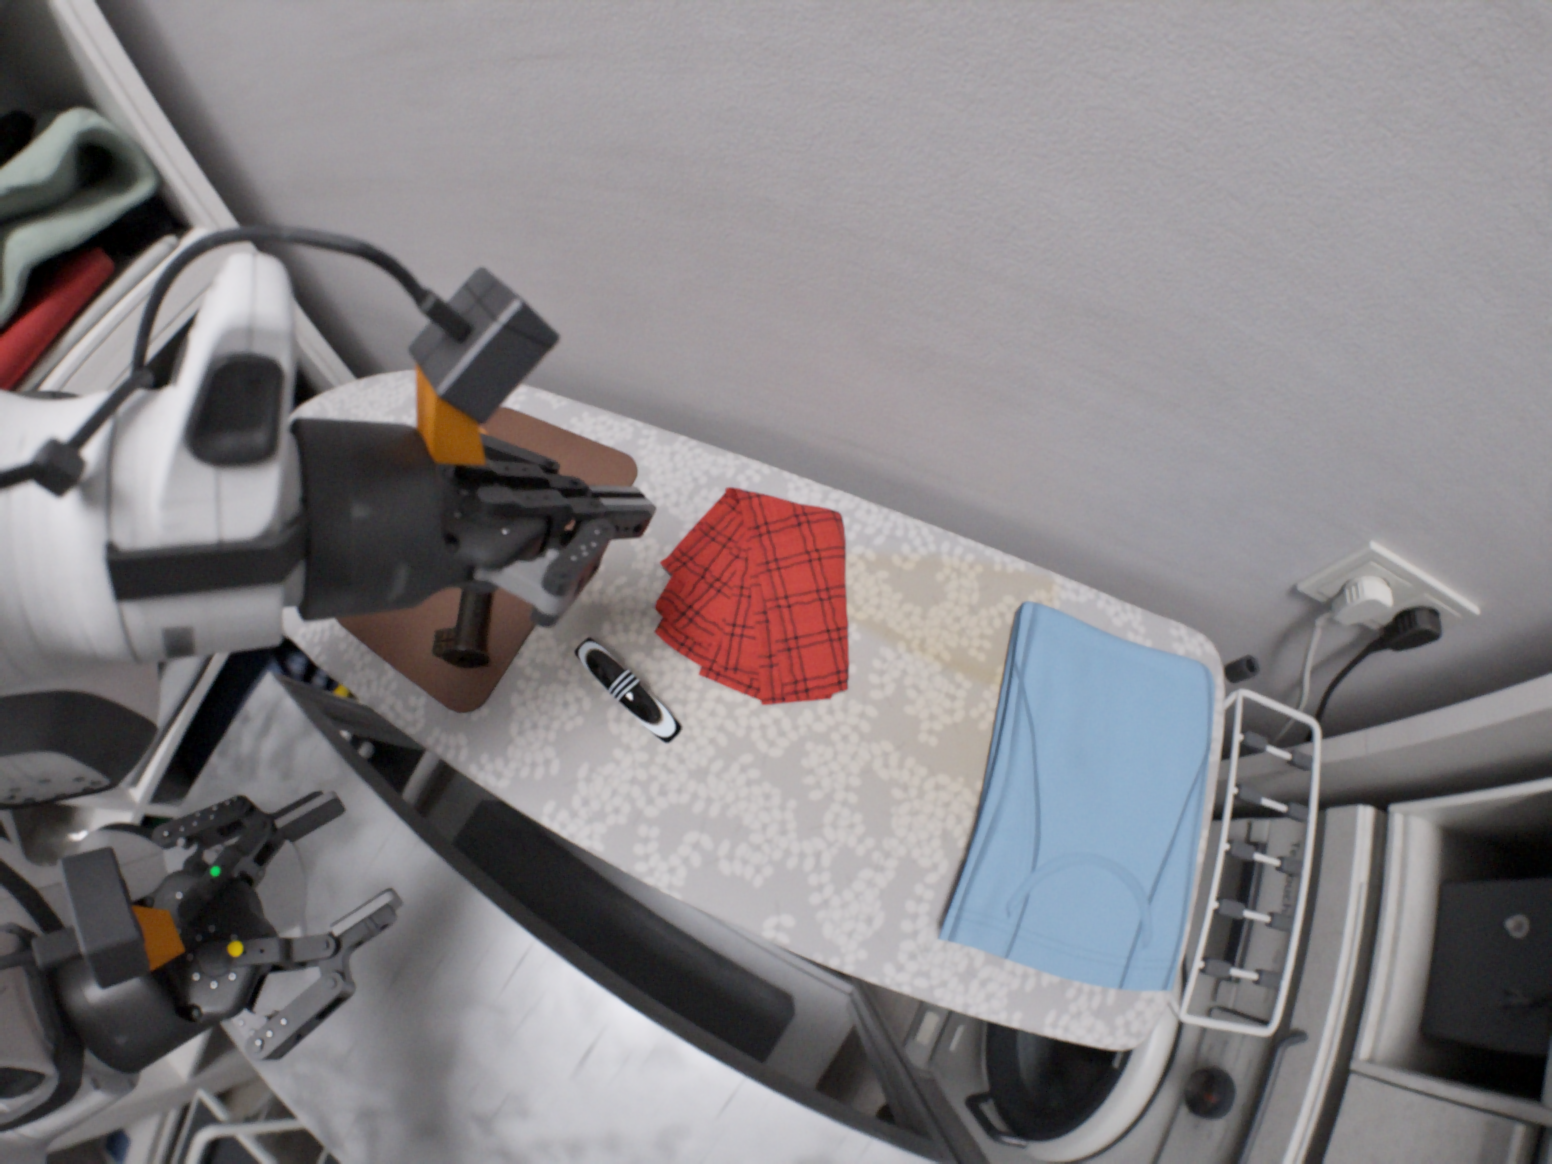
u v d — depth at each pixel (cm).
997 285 27.5
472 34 23.4
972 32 16.8
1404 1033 19.1
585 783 36.0
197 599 10.6
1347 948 26.1
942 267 28.1
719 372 44.8
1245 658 37.6
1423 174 10.9
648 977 79.1
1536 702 16.7
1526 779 20.7
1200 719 34.1
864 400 40.5
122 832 27.7
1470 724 21.6
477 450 18.2
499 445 24.8
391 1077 34.8
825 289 33.0
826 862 33.5
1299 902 29.7
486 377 15.7
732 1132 34.5
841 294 32.8
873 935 31.1
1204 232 19.2
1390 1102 15.1
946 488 45.2
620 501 26.7
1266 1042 28.7
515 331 15.4
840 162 25.0
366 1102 33.1
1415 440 19.6
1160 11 12.6
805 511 42.8
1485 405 15.3
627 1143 33.7
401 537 15.8
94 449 8.2
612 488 27.4
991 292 28.0
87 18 15.8
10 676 7.2
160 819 56.6
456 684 38.8
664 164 28.9
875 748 37.0
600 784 36.0
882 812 35.0
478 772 36.1
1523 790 17.4
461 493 20.2
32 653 7.5
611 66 23.8
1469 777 25.0
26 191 19.5
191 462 9.5
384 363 72.0
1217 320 22.3
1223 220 18.2
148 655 10.3
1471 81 7.1
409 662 39.6
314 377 62.9
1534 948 13.3
